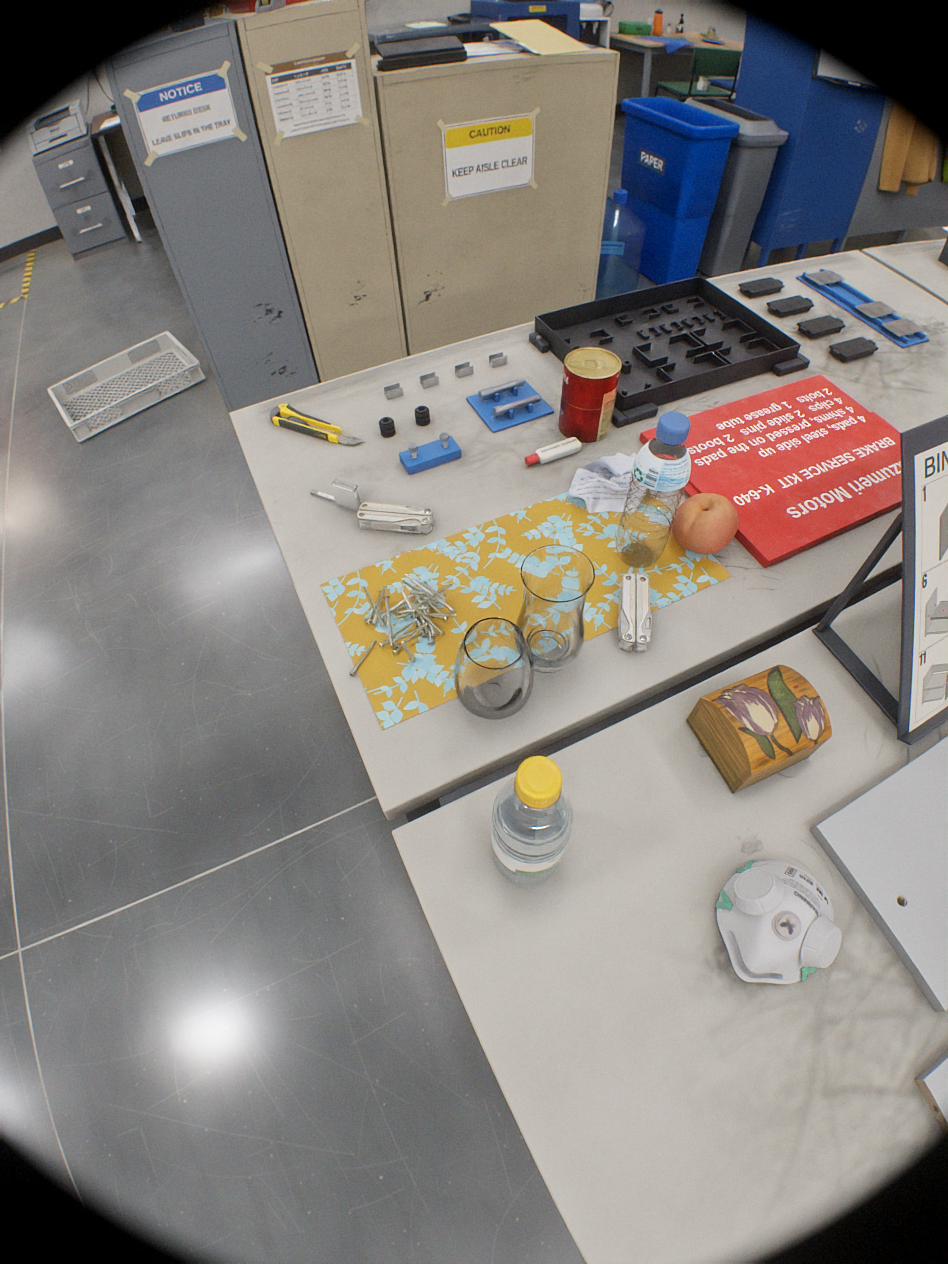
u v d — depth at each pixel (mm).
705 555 767
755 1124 436
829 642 683
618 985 504
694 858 561
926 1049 452
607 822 584
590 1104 453
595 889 550
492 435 915
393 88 1662
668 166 2418
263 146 1646
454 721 650
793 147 2376
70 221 3253
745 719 554
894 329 1052
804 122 2271
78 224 3290
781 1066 459
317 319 2165
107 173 3460
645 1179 420
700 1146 430
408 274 2181
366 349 2348
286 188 1772
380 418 948
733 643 693
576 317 1072
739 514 786
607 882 553
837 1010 479
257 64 1453
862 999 482
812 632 697
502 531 802
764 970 477
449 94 1739
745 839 569
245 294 1978
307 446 917
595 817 587
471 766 621
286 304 2070
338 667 694
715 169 2370
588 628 710
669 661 682
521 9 3424
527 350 1043
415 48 1640
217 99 1486
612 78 1877
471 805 598
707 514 707
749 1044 471
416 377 1008
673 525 744
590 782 607
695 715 615
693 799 593
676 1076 461
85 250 3444
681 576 749
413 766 623
